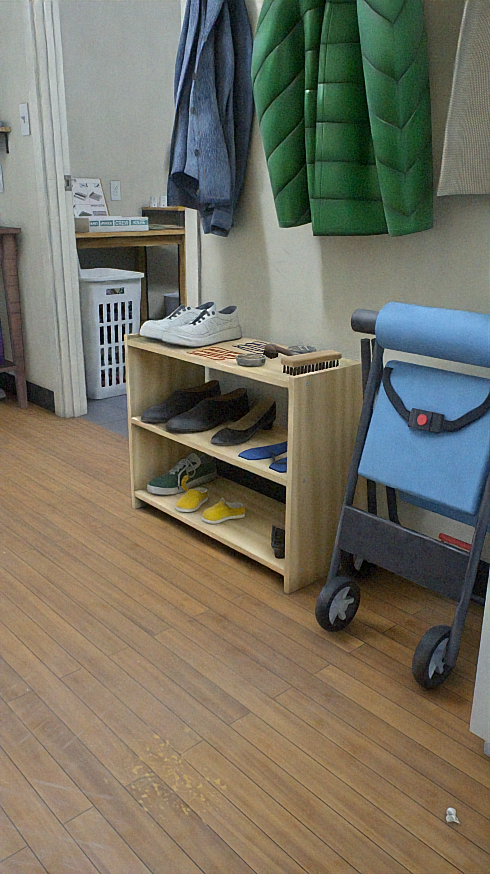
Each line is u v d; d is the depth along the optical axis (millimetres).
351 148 1589
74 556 1987
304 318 2003
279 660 1547
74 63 4264
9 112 3019
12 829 1135
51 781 1227
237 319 2116
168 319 2107
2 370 3250
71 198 2979
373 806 1180
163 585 1842
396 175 1488
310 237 1925
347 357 1916
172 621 1687
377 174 1625
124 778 1234
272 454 1860
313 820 1153
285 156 1723
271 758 1279
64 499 2358
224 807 1177
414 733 1340
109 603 1760
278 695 1439
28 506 2304
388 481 1524
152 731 1342
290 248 1988
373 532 1556
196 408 2098
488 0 1394
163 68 4652
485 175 1480
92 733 1336
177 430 2039
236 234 2139
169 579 1871
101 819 1153
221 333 2067
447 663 1426
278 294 2060
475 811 1172
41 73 2778
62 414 3216
